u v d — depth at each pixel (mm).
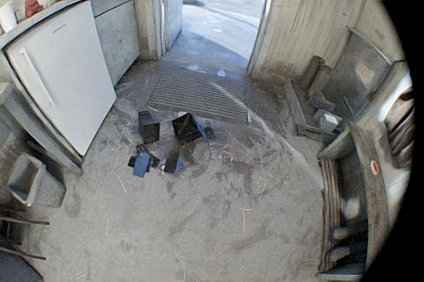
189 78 1451
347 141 646
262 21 1070
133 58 1475
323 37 817
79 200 806
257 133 1087
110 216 766
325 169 819
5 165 700
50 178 670
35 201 537
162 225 747
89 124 957
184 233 718
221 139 1065
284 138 1052
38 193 565
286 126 1120
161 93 1330
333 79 987
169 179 909
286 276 453
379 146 382
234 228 714
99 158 985
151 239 698
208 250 651
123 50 1248
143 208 804
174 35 1868
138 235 709
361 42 484
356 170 592
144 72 1528
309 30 851
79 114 839
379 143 386
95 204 802
